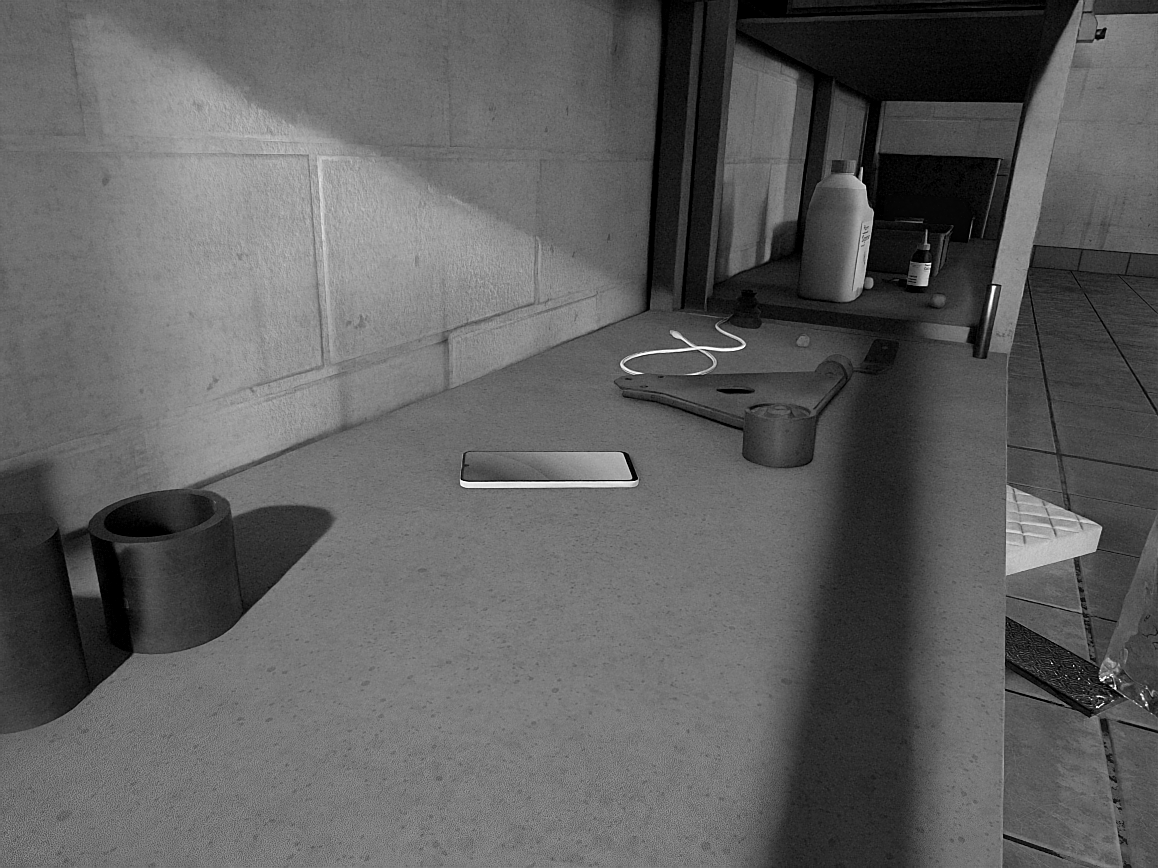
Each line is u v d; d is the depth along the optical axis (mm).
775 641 527
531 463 788
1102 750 674
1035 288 3285
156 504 530
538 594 573
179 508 535
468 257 1062
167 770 400
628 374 1151
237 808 379
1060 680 754
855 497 758
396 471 779
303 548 625
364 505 703
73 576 573
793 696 474
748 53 1955
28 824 365
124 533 516
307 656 494
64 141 584
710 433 919
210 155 693
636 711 456
